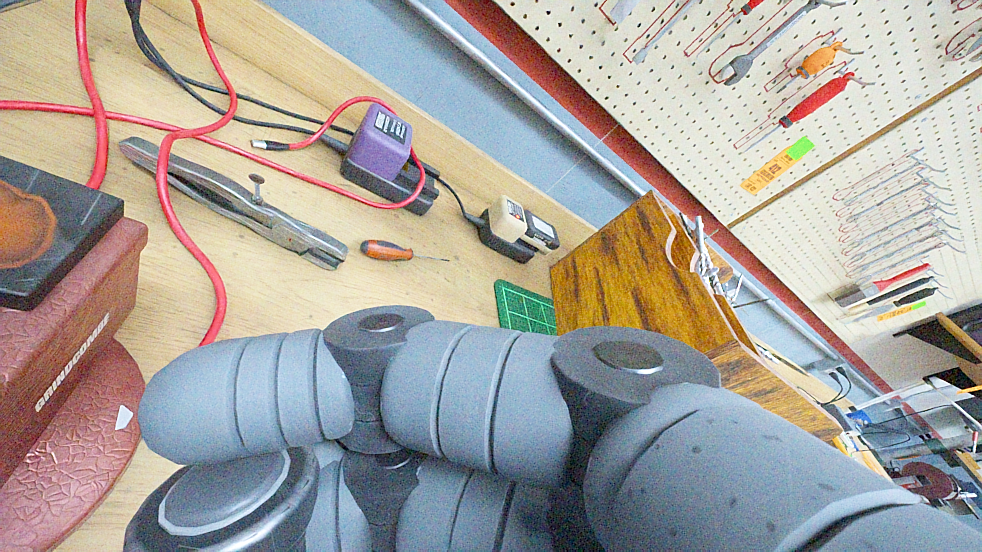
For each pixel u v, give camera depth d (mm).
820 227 925
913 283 1115
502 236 664
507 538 71
